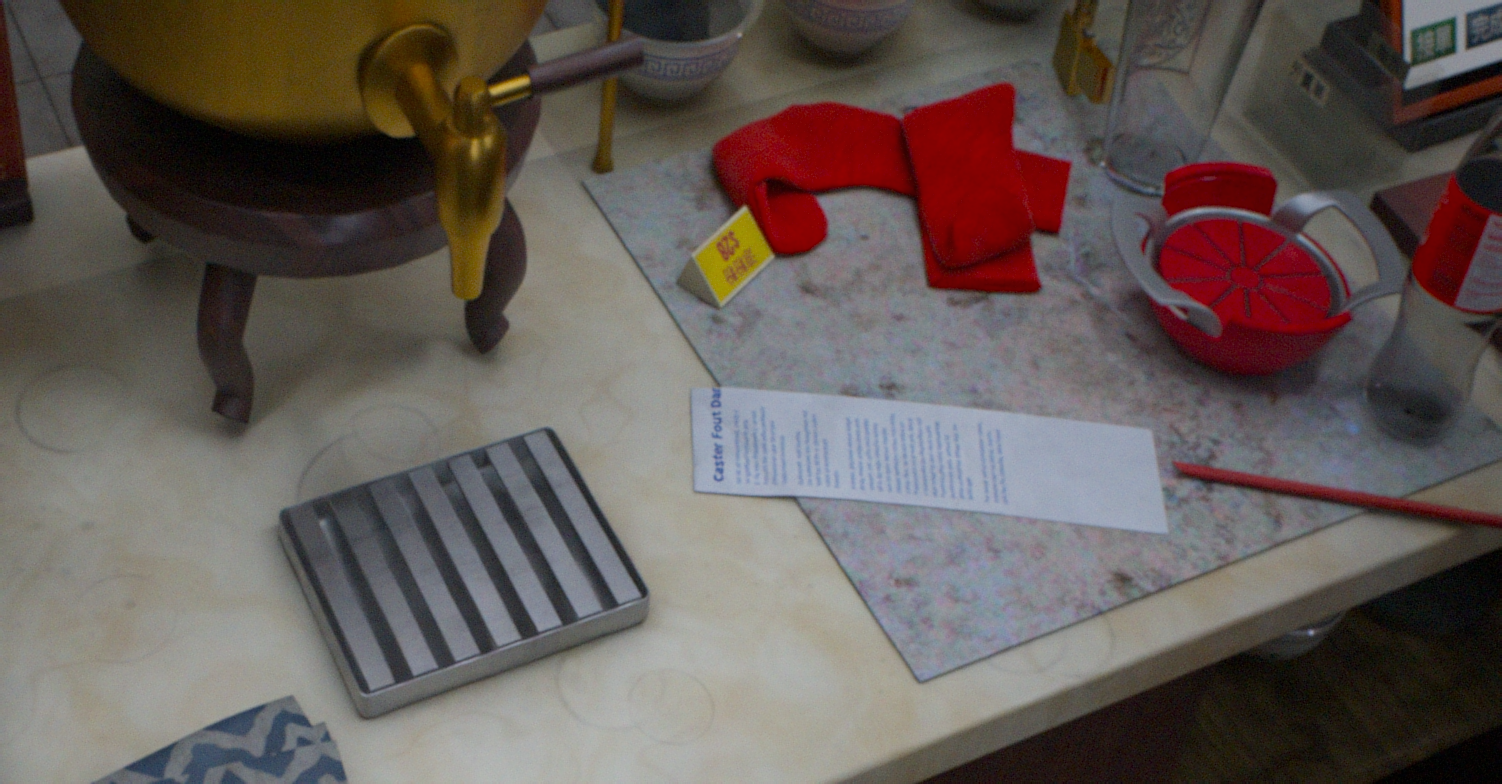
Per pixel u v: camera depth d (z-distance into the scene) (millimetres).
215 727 958
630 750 987
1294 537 1102
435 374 1148
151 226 1028
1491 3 1347
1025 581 1070
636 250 1223
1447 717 1435
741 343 1175
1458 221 1067
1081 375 1175
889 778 1006
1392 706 1438
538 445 1092
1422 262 1097
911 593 1060
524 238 1105
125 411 1115
